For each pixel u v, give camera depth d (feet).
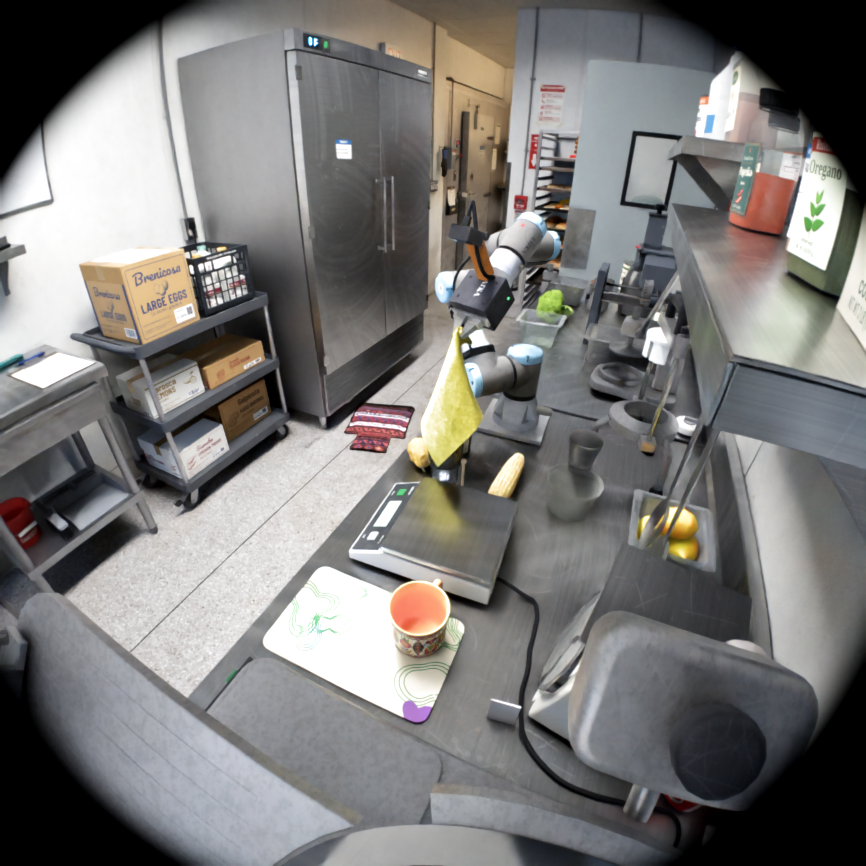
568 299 6.863
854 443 0.550
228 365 7.244
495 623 2.304
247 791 0.707
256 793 0.703
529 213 2.569
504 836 0.577
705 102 3.963
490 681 2.040
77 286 5.925
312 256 6.907
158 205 6.730
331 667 2.070
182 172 6.924
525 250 2.547
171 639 5.172
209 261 6.247
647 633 0.545
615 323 6.267
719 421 0.632
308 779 1.461
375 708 1.924
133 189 6.251
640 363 4.781
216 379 7.086
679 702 0.505
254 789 0.706
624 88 6.611
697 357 0.813
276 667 1.822
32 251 5.168
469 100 16.059
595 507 3.058
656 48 9.570
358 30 9.539
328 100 6.133
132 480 6.009
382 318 9.439
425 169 9.391
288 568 6.193
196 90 6.164
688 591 1.607
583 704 0.547
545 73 11.073
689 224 1.816
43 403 4.470
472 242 2.214
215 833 0.704
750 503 2.737
